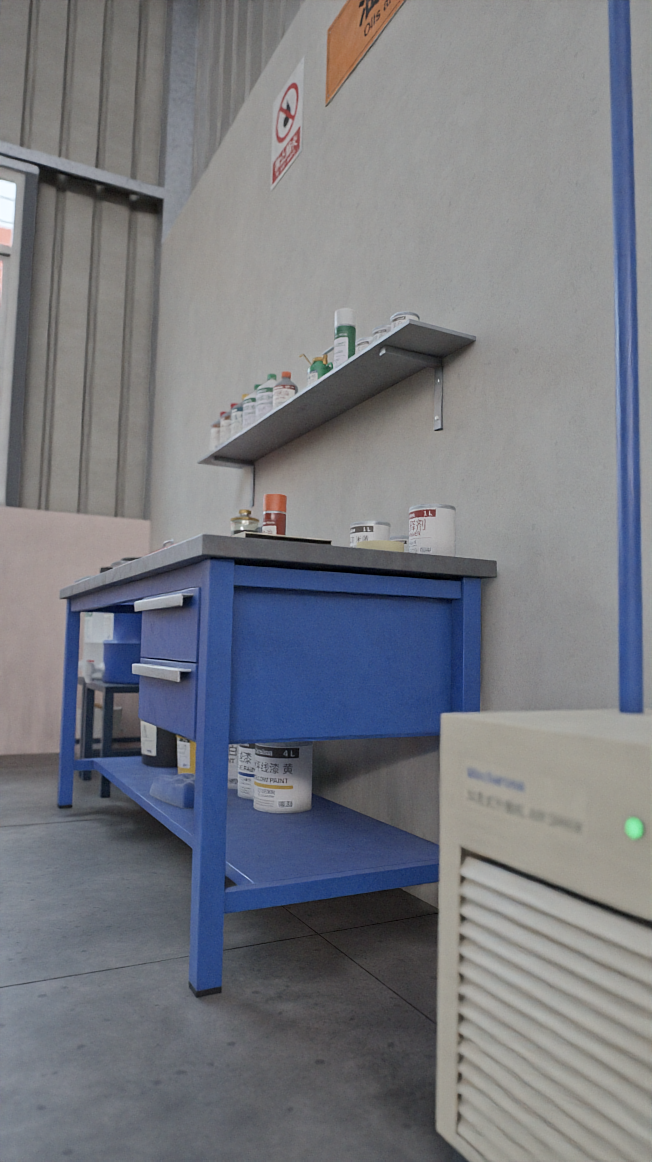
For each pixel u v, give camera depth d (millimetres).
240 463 3089
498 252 1789
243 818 2005
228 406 3462
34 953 1530
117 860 2205
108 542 4518
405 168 2188
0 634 4211
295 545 1473
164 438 4450
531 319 1674
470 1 1942
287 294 2919
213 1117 1009
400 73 2242
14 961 1489
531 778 833
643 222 1410
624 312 1098
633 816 710
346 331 2157
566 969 787
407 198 2169
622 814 722
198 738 1421
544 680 1579
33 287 4569
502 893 882
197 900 1376
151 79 4996
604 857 738
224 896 1400
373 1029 1257
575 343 1551
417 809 1960
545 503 1605
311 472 2639
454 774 956
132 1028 1241
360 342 2055
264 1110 1028
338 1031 1248
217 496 3529
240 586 1476
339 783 2337
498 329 1774
